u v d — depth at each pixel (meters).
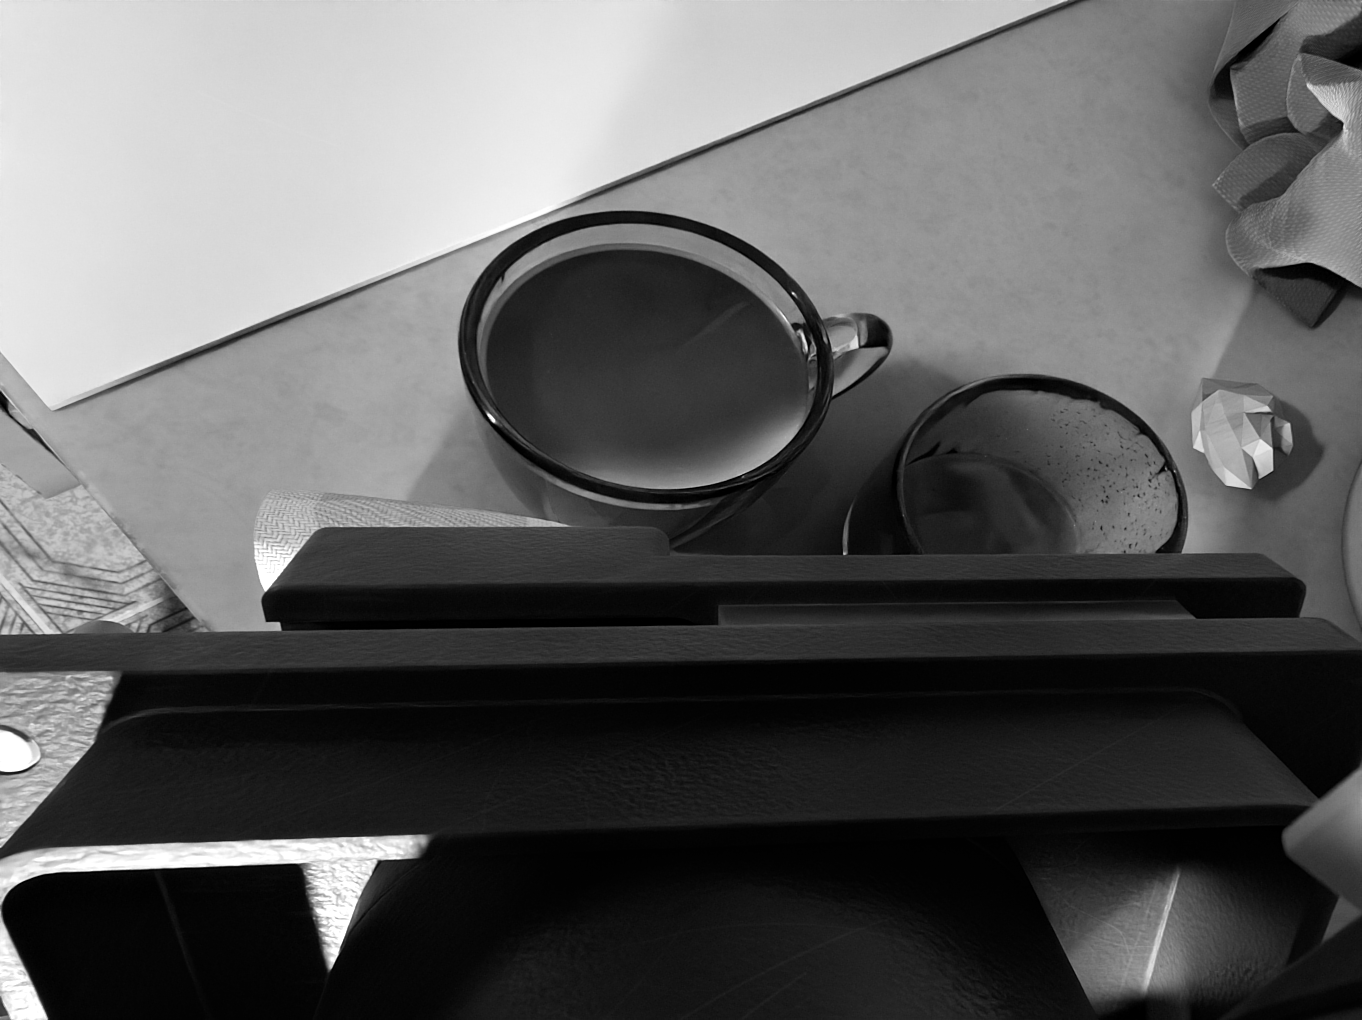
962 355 0.392
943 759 0.080
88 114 0.333
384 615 0.098
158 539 0.321
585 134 0.369
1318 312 0.426
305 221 0.343
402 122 0.355
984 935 0.074
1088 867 0.102
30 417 0.319
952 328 0.392
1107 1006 0.112
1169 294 0.416
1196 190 0.427
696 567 0.103
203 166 0.338
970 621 0.100
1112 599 0.106
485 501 0.345
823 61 0.394
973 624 0.094
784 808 0.074
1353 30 0.388
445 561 0.102
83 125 0.332
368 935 0.079
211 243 0.335
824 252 0.386
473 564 0.101
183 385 0.330
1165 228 0.420
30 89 0.330
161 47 0.341
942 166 0.402
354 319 0.344
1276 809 0.077
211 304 0.332
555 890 0.071
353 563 0.100
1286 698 0.094
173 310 0.329
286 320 0.340
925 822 0.074
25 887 0.071
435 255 0.352
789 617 0.099
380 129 0.353
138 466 0.323
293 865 0.091
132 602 1.007
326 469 0.335
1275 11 0.402
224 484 0.328
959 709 0.087
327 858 0.069
